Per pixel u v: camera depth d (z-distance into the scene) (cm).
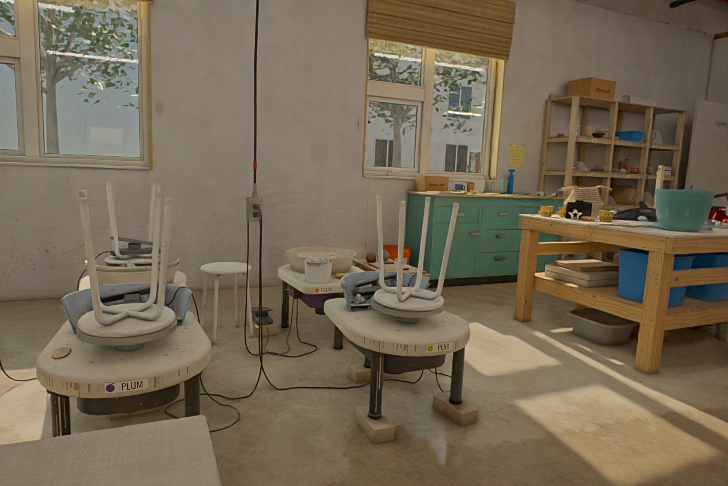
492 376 264.2
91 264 151.2
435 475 174.5
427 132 503.7
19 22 354.8
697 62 635.7
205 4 391.9
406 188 489.9
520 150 540.0
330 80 442.4
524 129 538.1
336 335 294.1
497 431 206.7
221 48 401.6
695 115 572.7
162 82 387.8
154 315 166.1
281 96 427.0
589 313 355.3
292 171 440.7
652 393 250.1
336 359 279.5
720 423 220.7
